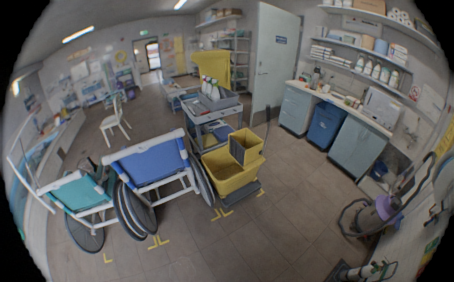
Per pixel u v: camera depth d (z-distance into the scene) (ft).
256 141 4.012
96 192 2.313
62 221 2.770
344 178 5.255
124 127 8.530
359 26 3.341
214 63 7.361
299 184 5.206
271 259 3.133
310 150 6.798
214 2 10.426
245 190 4.593
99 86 12.300
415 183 2.244
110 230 3.328
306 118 6.661
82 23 4.970
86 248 1.915
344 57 4.844
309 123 7.256
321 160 6.215
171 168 3.359
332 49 5.168
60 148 5.427
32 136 5.354
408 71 2.237
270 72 6.666
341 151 5.258
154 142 2.435
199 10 13.161
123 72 13.589
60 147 5.446
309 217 4.080
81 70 10.084
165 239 3.511
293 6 5.453
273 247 3.420
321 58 5.285
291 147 6.984
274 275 2.743
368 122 3.768
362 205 4.056
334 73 5.688
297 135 7.635
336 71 5.564
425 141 2.338
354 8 2.595
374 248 2.396
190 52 18.192
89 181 1.988
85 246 1.931
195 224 4.011
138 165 2.750
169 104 10.634
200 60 7.079
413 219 1.424
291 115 7.217
